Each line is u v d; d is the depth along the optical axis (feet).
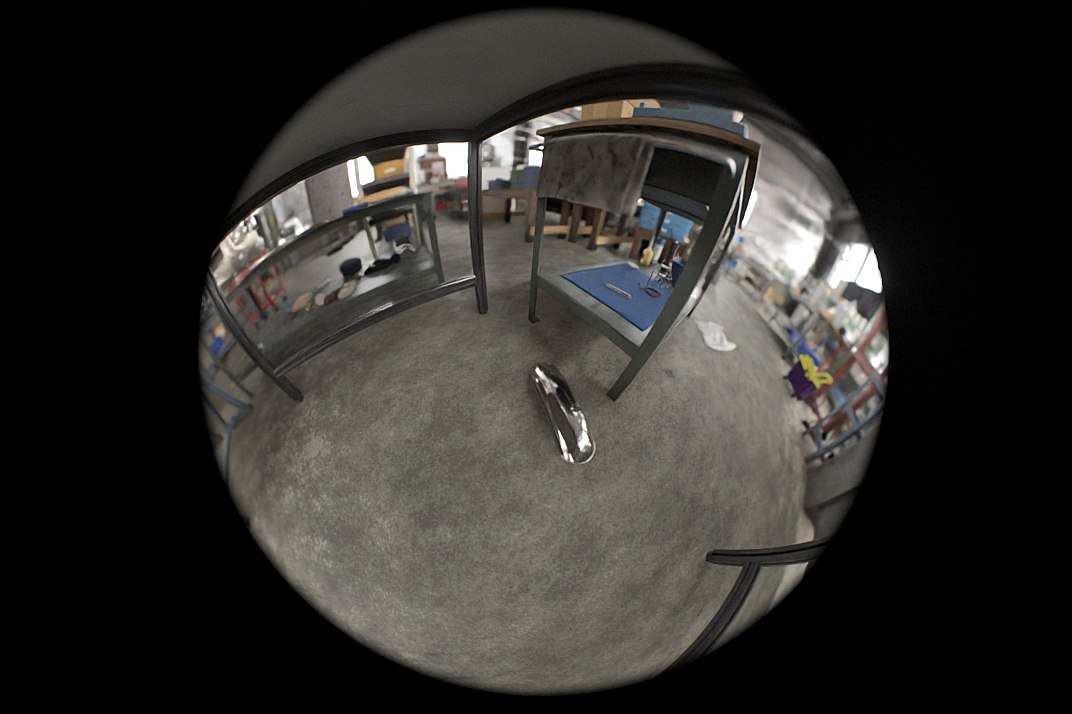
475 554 0.957
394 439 1.526
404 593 0.463
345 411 1.547
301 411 1.266
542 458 1.673
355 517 0.819
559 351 2.686
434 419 1.785
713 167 0.596
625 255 6.980
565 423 1.770
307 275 4.742
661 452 1.750
